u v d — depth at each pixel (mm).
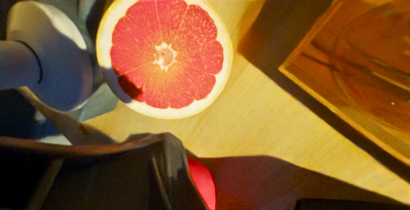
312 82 186
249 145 247
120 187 84
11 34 247
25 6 243
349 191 214
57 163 59
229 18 220
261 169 249
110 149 80
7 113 503
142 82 208
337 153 209
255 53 217
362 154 200
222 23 195
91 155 69
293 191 239
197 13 193
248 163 254
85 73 241
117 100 315
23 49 232
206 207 100
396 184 196
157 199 87
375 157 197
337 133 204
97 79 256
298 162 228
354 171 207
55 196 66
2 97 471
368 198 208
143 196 90
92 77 249
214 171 279
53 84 245
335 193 220
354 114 177
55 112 403
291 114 218
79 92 248
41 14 235
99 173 81
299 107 212
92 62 243
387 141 166
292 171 233
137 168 96
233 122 248
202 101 212
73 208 68
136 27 196
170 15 194
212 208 244
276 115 224
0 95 466
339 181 215
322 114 205
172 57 202
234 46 225
